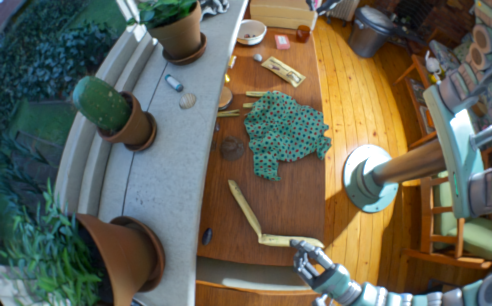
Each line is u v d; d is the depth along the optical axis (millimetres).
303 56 648
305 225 421
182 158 254
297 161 490
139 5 218
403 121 1369
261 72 611
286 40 650
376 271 884
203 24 384
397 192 1119
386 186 1031
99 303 84
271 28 718
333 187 1159
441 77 1058
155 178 241
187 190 236
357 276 885
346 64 1614
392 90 1509
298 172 477
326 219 1073
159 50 351
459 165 371
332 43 1737
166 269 187
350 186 1132
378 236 996
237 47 665
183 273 187
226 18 392
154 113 285
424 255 677
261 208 440
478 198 267
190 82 309
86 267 89
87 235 118
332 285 240
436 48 1348
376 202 1076
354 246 983
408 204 1072
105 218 208
